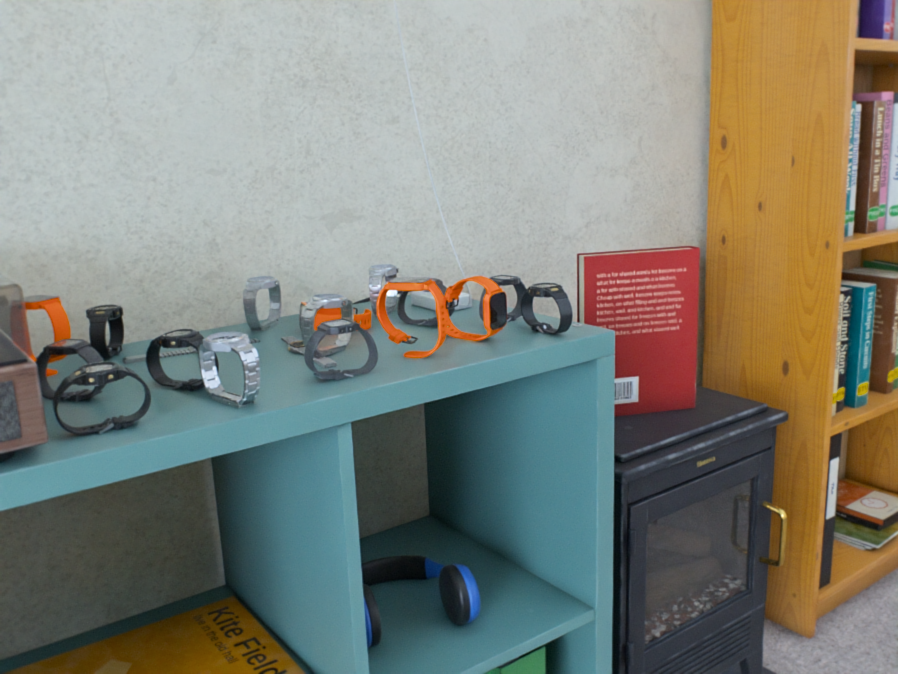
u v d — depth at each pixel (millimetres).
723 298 1715
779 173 1568
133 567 1167
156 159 1095
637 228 1634
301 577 992
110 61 1042
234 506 1135
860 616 1750
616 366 1348
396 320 1156
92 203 1058
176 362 987
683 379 1377
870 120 1565
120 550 1153
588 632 1146
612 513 1111
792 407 1629
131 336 1114
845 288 1633
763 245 1621
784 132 1545
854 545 1853
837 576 1739
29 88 995
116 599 1160
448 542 1324
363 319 1095
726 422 1337
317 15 1188
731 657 1439
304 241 1236
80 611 1134
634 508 1219
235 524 1144
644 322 1341
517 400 1185
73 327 1070
